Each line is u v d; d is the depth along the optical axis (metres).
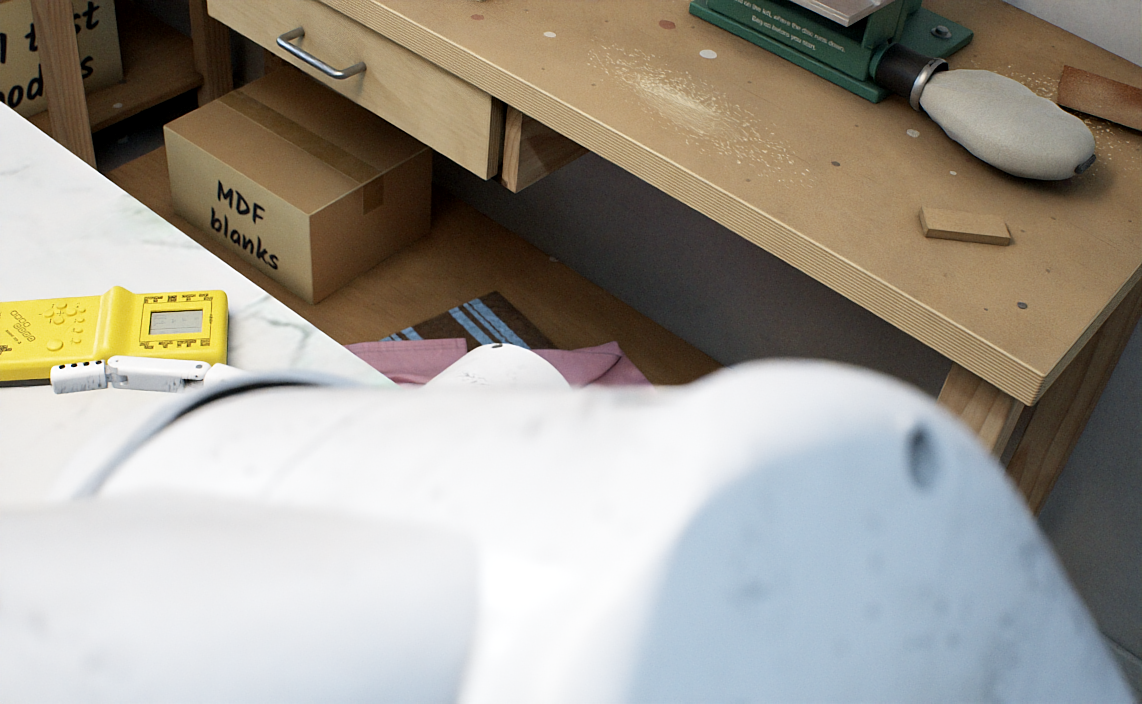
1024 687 0.155
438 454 0.151
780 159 1.061
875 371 1.757
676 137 1.071
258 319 0.989
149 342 0.923
